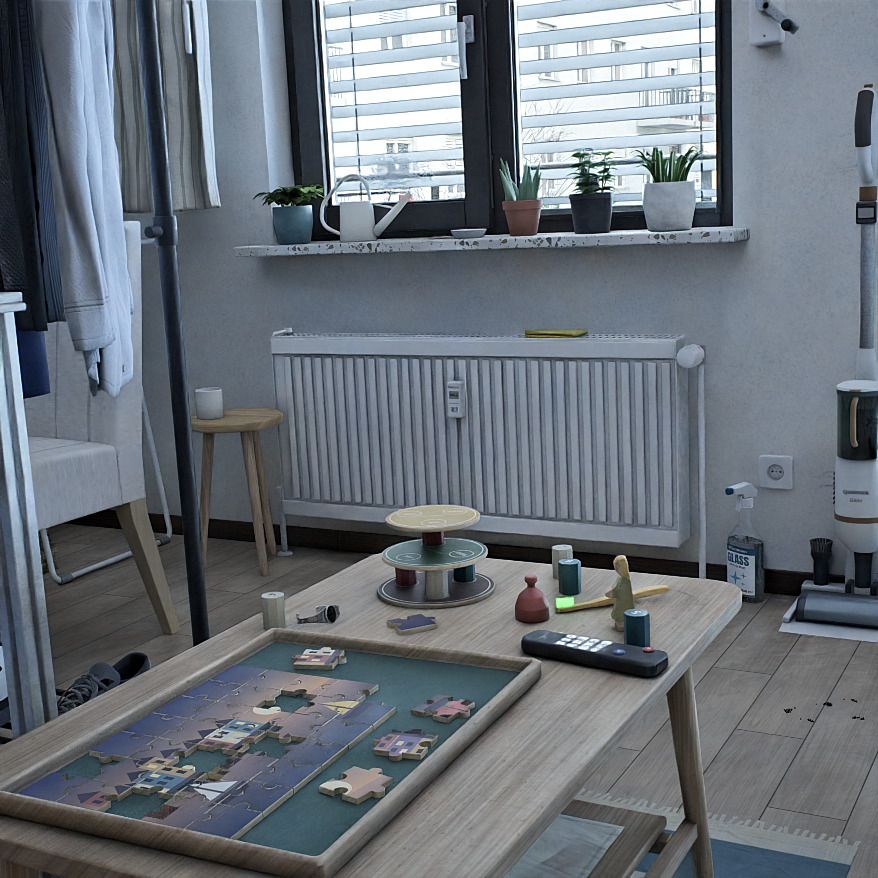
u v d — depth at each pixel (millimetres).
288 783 1125
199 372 3807
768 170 2922
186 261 3752
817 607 2832
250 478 3388
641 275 3110
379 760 1175
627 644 1436
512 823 1058
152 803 1112
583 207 3057
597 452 3106
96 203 1678
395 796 1077
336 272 3517
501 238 3120
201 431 3348
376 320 3485
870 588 2848
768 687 2520
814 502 3015
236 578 3453
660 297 3098
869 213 2707
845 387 2717
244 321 3694
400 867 997
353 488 3471
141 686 1408
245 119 3563
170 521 3866
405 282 3421
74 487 2728
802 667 2615
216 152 3630
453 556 1659
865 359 2779
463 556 1657
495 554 3433
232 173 3618
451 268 3349
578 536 3171
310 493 3540
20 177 1797
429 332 3415
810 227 2902
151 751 1207
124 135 3508
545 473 3190
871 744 2243
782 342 2980
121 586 3433
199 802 1097
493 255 3285
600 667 1386
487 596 1657
